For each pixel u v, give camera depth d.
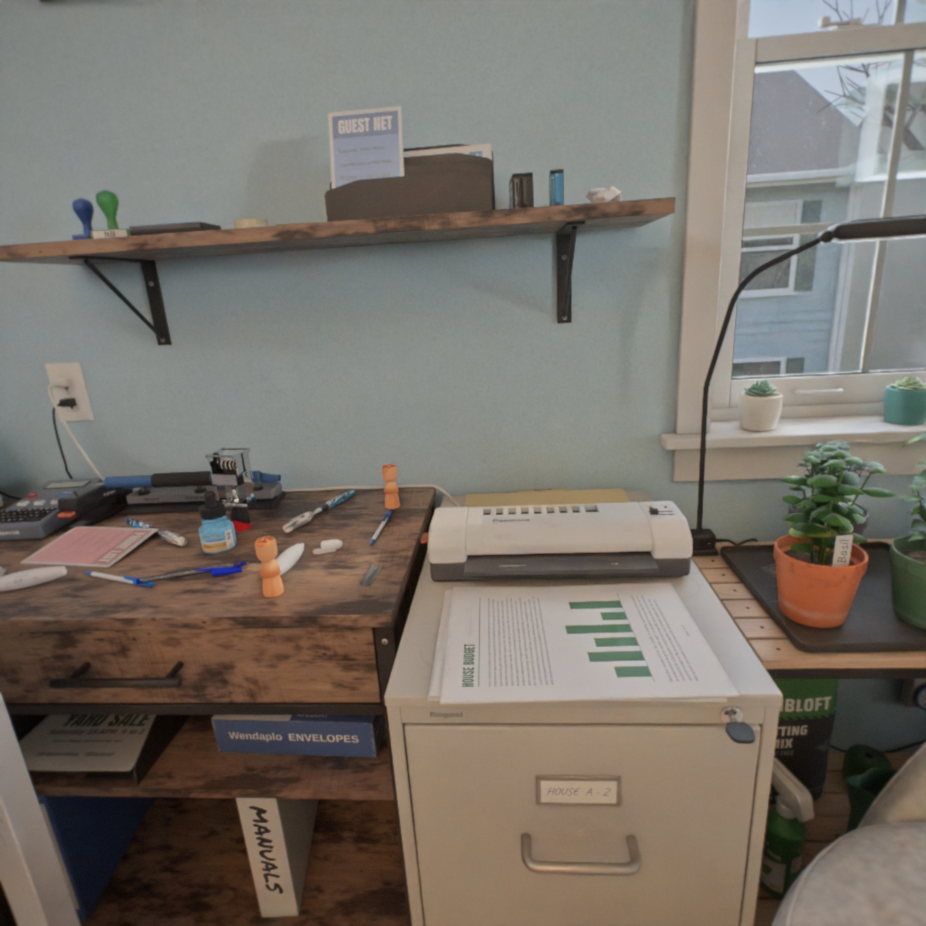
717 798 0.596
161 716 0.909
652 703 0.568
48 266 1.081
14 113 1.008
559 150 0.966
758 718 0.567
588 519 0.796
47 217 1.055
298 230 0.828
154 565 0.865
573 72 0.932
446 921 0.674
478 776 0.609
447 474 1.147
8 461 1.206
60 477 1.208
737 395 1.153
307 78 0.961
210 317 1.088
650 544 0.764
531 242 1.011
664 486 1.123
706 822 0.606
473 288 1.040
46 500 1.066
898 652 0.763
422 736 0.599
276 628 0.740
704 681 0.570
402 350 1.082
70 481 1.142
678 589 0.752
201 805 1.215
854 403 1.135
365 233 0.823
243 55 0.957
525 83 0.941
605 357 1.060
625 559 0.764
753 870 0.623
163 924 0.987
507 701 0.560
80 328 1.112
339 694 0.763
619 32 0.912
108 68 0.977
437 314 1.058
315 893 1.023
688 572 0.771
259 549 0.732
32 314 1.110
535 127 0.959
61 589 0.809
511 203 0.898
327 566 0.829
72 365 1.129
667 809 0.605
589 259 1.013
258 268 1.056
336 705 0.769
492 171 0.892
